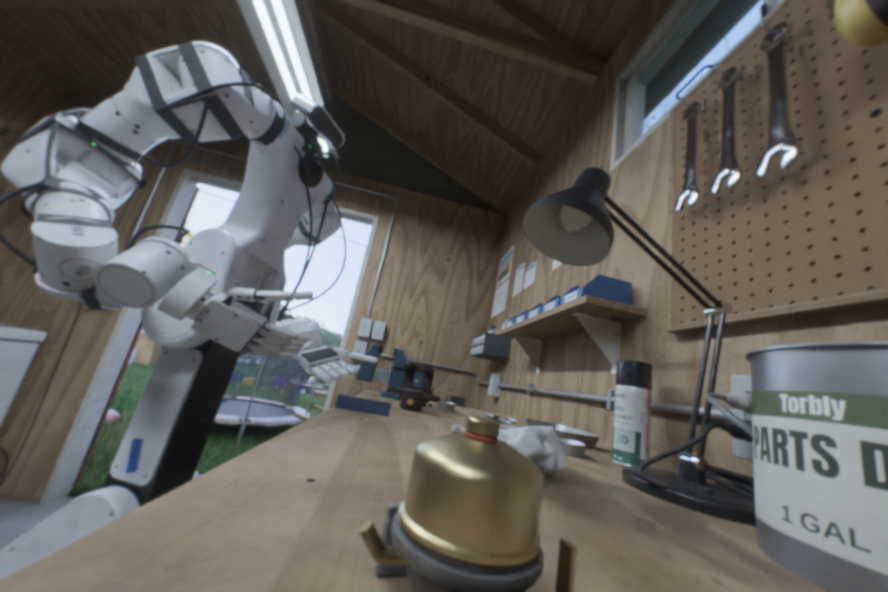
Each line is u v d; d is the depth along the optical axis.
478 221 2.365
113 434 2.544
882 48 0.395
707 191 0.612
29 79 1.818
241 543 0.148
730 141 0.541
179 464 0.654
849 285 0.380
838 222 0.403
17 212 1.844
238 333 0.533
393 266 2.181
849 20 0.363
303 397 6.919
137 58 0.560
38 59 1.878
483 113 1.906
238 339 0.539
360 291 2.107
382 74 2.117
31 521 1.454
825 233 0.414
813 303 0.411
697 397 0.460
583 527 0.247
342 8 1.863
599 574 0.181
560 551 0.122
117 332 1.814
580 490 0.351
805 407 0.244
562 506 0.288
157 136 0.600
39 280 0.432
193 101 0.545
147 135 0.589
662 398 0.642
